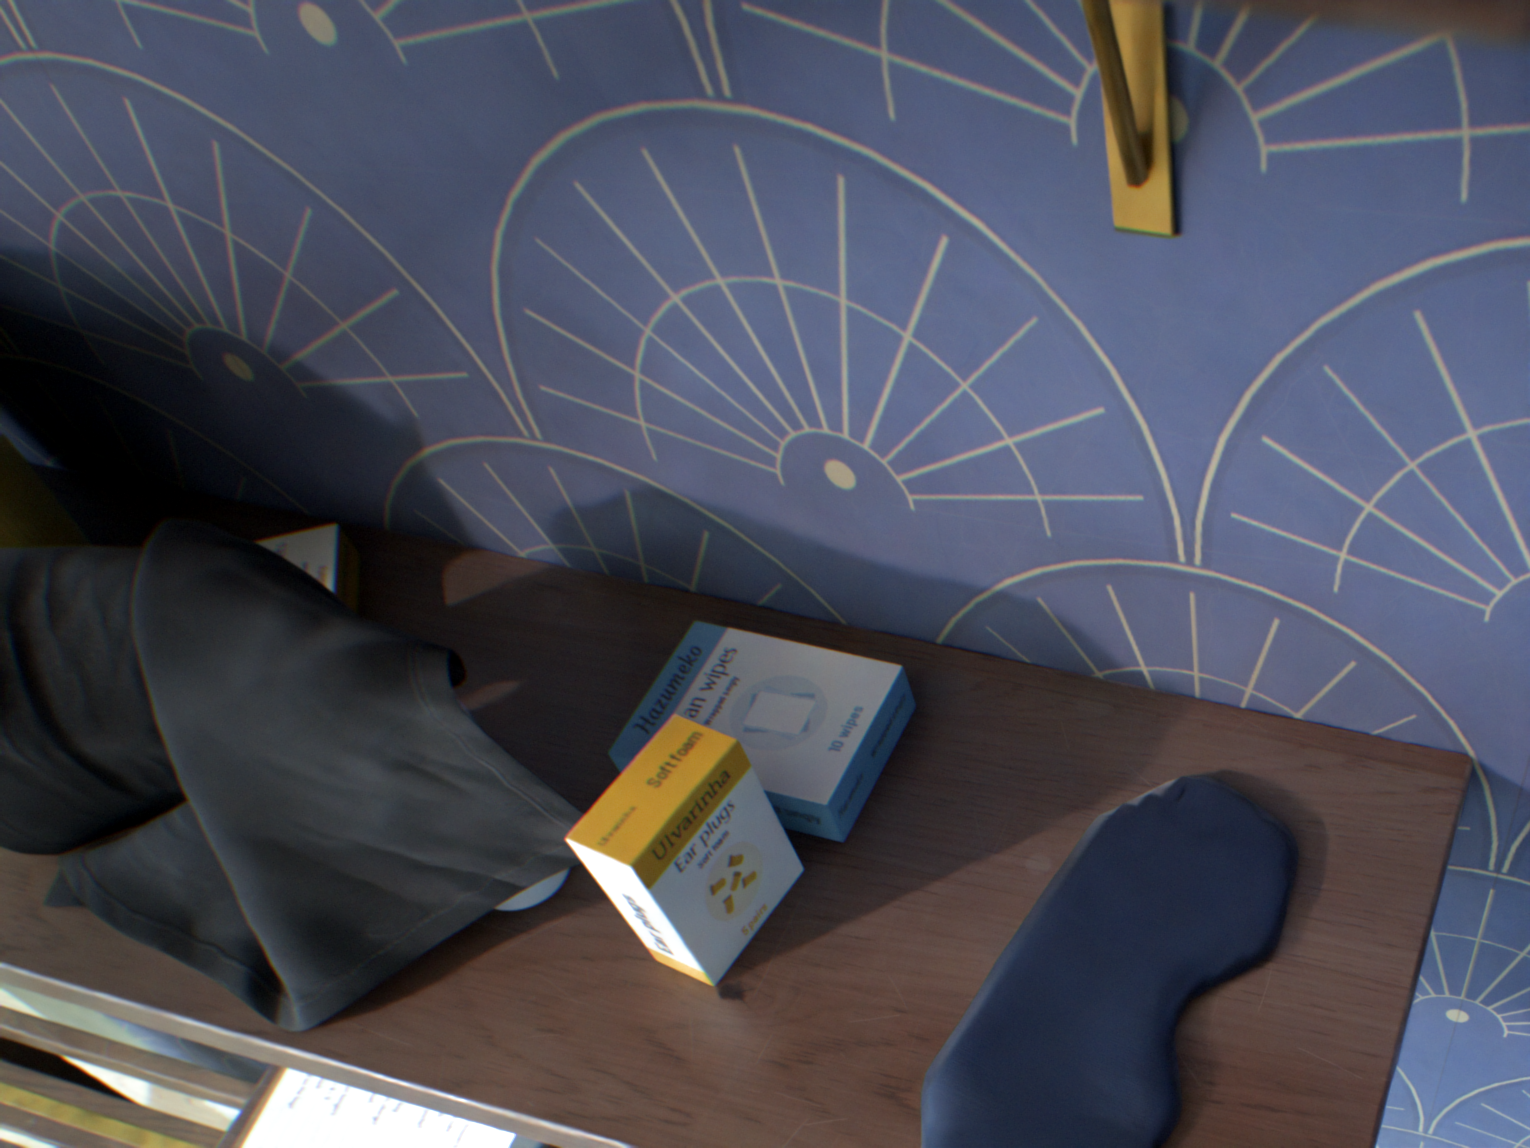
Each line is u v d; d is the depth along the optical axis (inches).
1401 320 14.23
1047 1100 16.71
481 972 18.16
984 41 12.95
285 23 14.70
